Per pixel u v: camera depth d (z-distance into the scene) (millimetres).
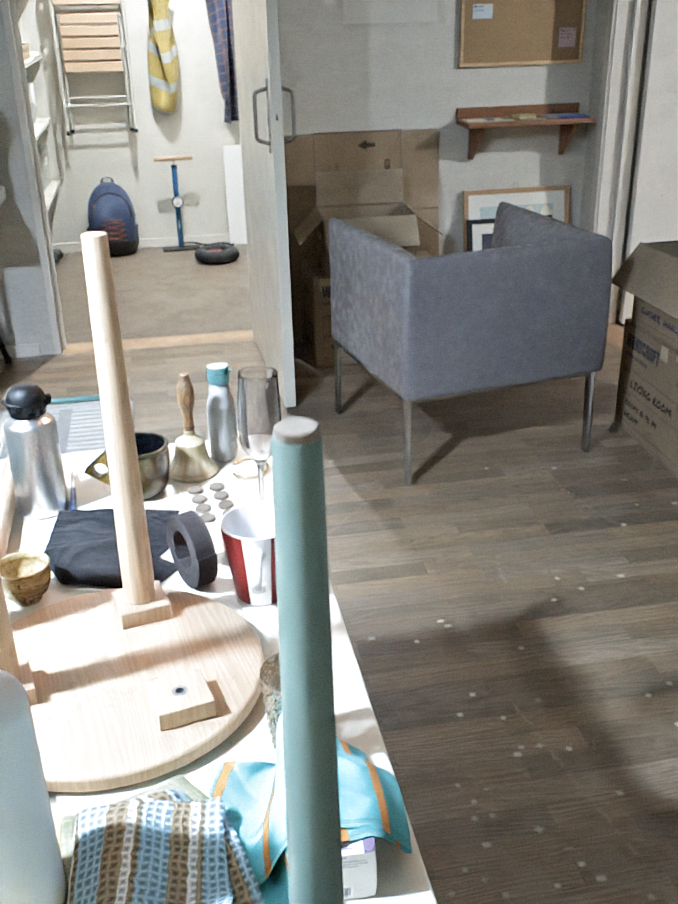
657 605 2481
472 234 4419
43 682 1008
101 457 1407
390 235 3910
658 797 1892
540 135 4365
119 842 788
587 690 2185
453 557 2712
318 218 3985
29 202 4085
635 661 2276
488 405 3712
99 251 935
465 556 2716
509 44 4168
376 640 2370
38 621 1108
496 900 1685
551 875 1730
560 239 3128
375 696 2180
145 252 6103
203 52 5829
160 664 1031
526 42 4178
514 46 4176
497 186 4424
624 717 2101
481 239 4437
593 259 3000
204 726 942
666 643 2336
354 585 2594
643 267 3134
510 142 4353
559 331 3051
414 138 4228
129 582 1085
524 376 3079
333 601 1171
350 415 3652
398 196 4182
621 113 4195
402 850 804
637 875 1727
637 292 3094
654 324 3185
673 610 2459
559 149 4393
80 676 1016
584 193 4482
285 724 534
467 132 4300
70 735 934
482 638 2368
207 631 1083
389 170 4147
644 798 1890
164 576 1228
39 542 1315
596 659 2285
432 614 2465
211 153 6073
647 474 3153
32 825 720
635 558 2688
